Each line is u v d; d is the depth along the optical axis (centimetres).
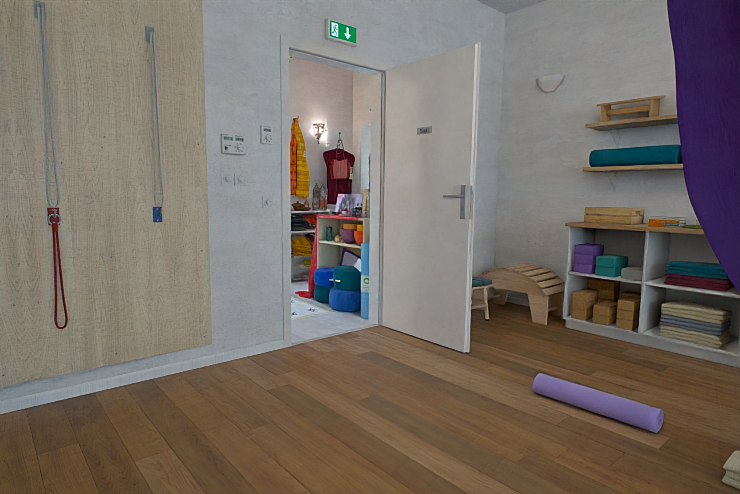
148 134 260.5
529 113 455.8
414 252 356.3
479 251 478.2
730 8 88.1
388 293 382.2
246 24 294.1
